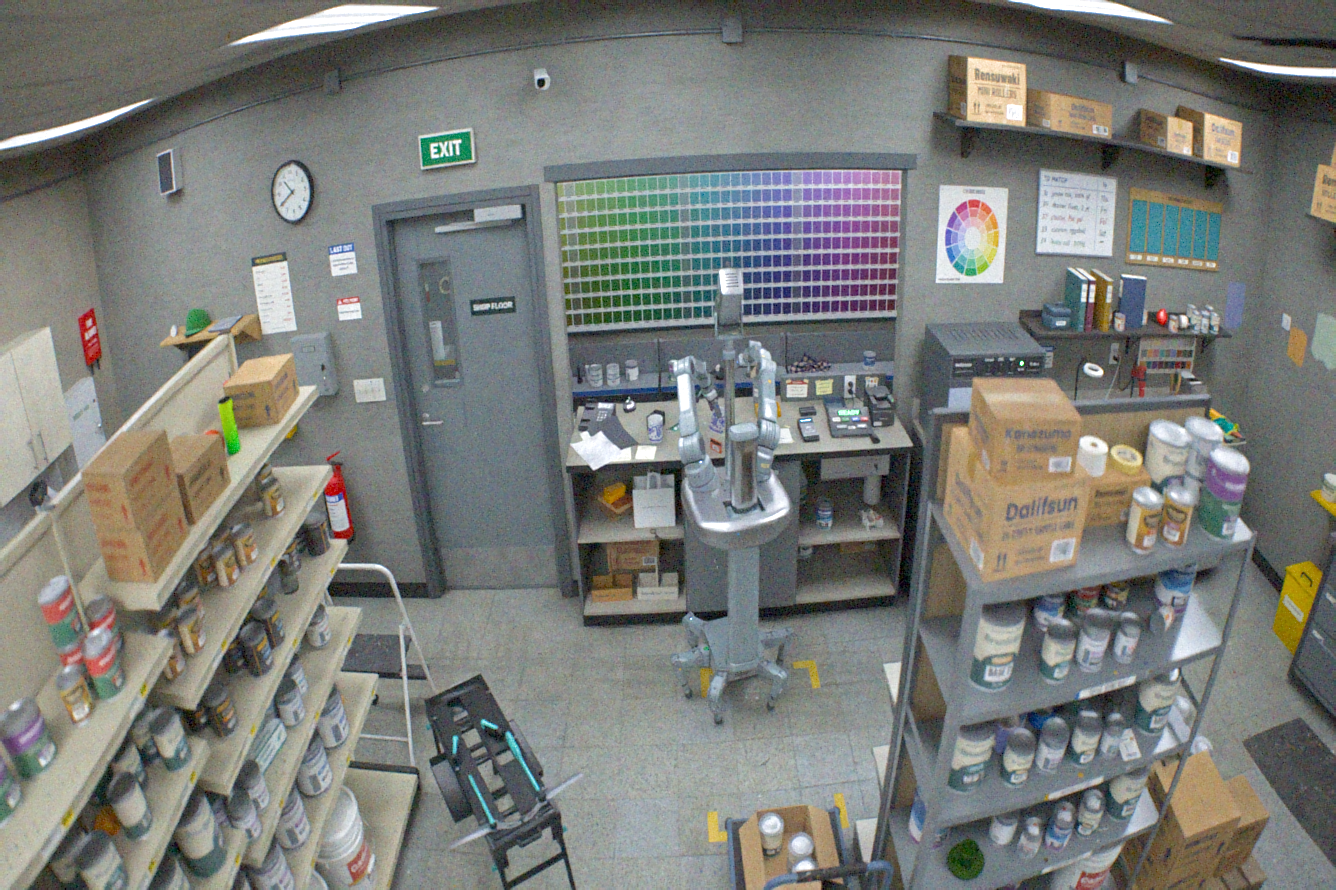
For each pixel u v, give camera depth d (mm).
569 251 5989
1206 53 2937
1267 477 4001
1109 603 2129
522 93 3717
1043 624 2127
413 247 4056
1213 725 3101
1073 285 3903
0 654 1283
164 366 4186
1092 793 2254
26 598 1387
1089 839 2217
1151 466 1943
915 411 4288
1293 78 3025
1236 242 3879
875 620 4340
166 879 1464
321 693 2597
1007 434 1709
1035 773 2114
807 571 4581
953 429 1973
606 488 4468
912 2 3538
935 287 4059
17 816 1078
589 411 4427
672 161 3832
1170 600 2050
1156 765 2888
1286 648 3385
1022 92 3371
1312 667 2959
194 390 2383
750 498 3390
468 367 4296
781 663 3998
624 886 2994
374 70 3626
